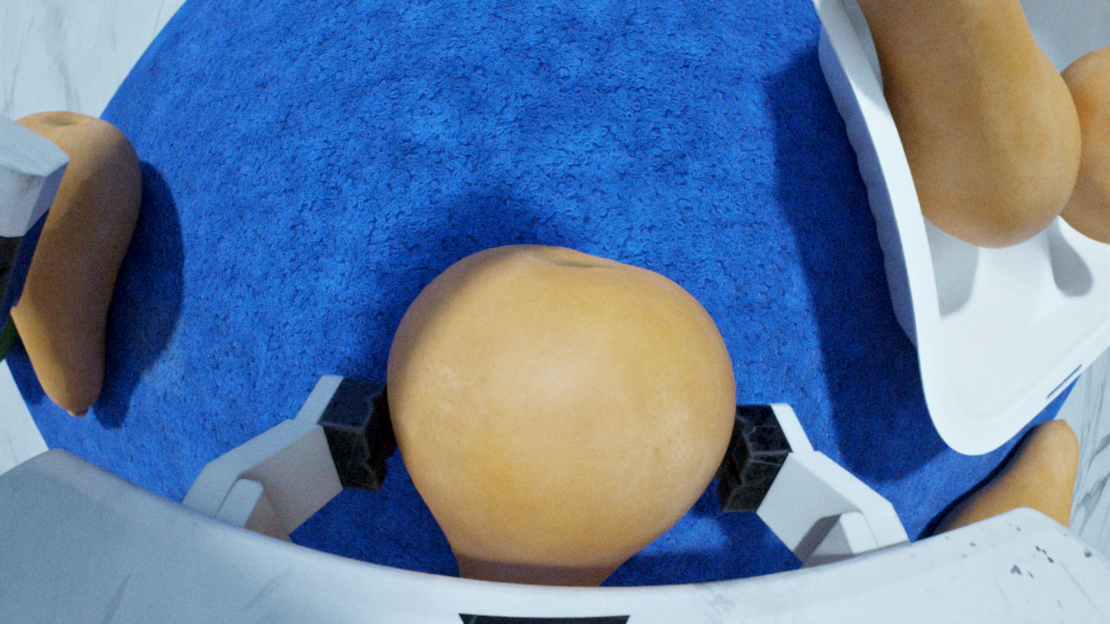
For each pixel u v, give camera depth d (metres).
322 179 0.124
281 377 0.130
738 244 0.124
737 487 0.081
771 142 0.120
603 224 0.124
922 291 0.076
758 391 0.128
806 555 0.072
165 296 0.128
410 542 0.135
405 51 0.120
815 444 0.129
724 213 0.123
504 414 0.063
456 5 0.118
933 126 0.071
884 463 0.130
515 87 0.121
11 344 0.120
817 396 0.128
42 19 0.119
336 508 0.134
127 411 0.134
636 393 0.063
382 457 0.088
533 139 0.122
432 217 0.125
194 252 0.127
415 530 0.134
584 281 0.072
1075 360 0.076
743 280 0.125
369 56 0.120
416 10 0.118
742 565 0.134
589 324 0.066
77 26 0.120
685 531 0.133
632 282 0.074
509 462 0.063
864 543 0.054
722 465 0.091
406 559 0.136
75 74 0.123
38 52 0.121
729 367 0.077
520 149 0.122
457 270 0.082
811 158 0.121
